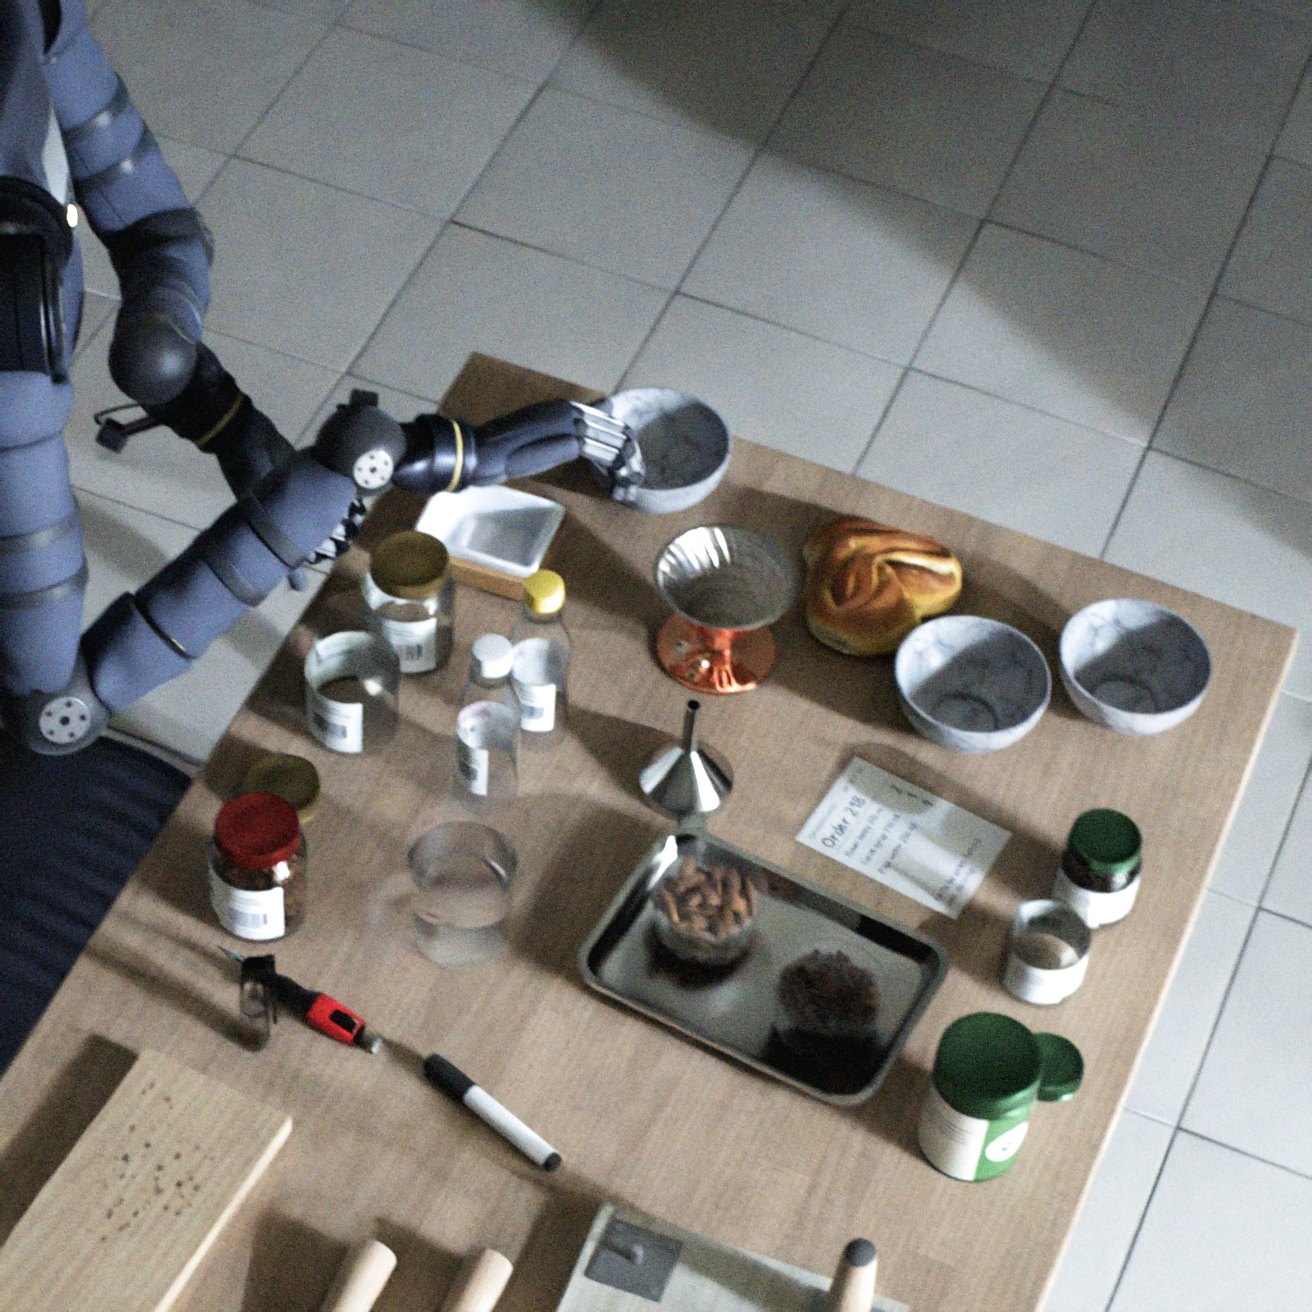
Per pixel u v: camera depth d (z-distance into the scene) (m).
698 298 4.279
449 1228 2.417
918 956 2.541
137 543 4.036
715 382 4.180
